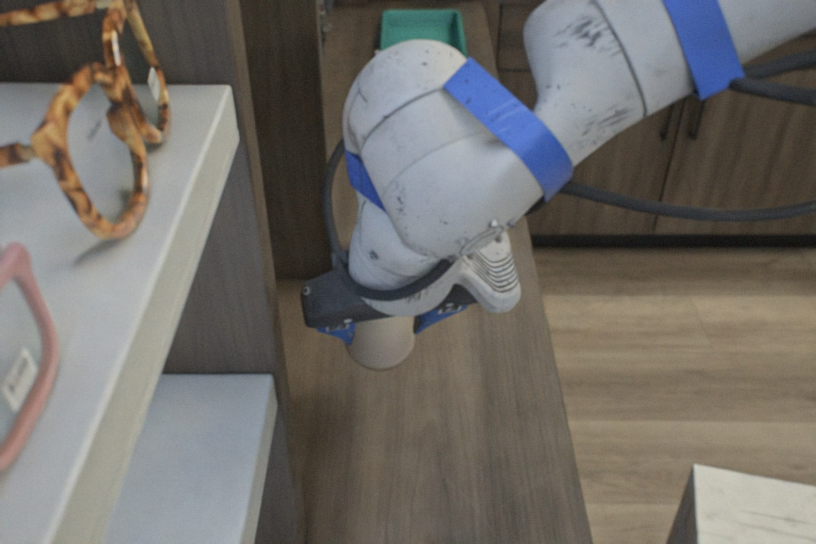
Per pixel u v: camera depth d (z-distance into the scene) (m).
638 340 2.097
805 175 2.165
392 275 0.478
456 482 0.775
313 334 0.939
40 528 0.219
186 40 0.419
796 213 0.423
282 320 0.959
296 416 0.841
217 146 0.402
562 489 0.769
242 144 0.456
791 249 2.406
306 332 0.942
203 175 0.374
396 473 0.784
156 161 0.370
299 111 0.873
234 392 0.555
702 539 0.828
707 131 2.084
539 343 0.927
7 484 0.230
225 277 0.517
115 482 0.263
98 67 0.314
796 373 2.005
